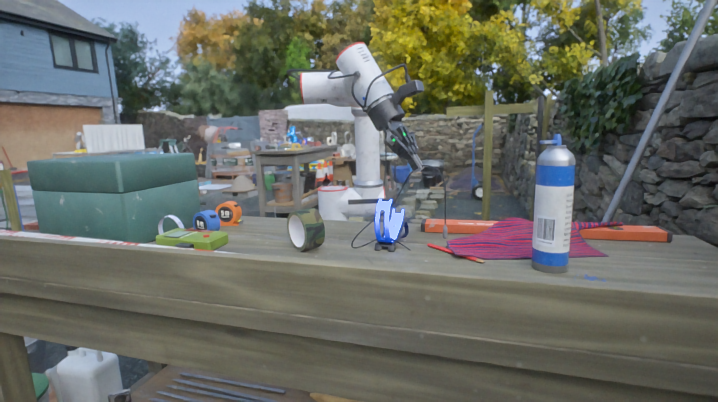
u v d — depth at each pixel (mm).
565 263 711
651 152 1568
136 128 10544
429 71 15548
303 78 903
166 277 654
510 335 493
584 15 16665
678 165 1342
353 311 556
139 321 751
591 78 2285
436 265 776
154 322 739
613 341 457
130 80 18130
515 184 5510
